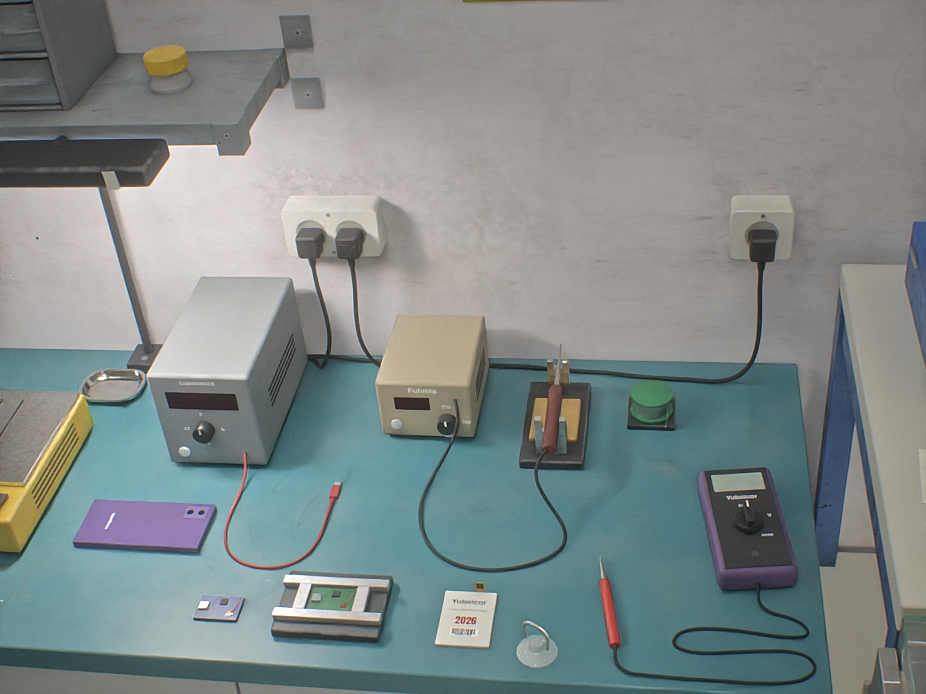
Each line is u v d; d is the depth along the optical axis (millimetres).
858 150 1482
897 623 1127
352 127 1560
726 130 1491
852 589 1778
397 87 1519
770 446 1546
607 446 1571
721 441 1561
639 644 1316
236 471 1591
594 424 1608
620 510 1478
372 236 1607
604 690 1281
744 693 1255
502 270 1656
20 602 1437
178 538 1488
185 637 1375
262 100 1433
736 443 1556
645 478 1519
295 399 1701
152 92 1433
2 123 1401
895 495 1222
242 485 1558
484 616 1359
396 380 1560
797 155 1497
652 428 1586
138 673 1377
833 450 1687
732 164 1517
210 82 1442
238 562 1460
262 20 1491
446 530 1476
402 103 1531
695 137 1502
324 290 1717
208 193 1649
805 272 1592
